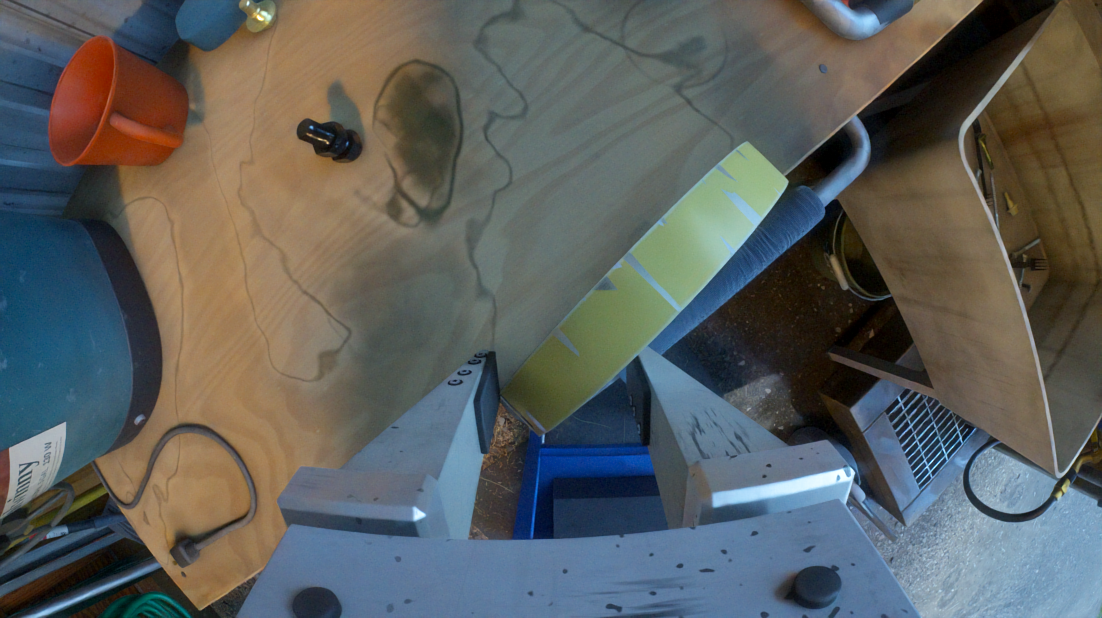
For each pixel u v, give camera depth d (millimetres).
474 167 368
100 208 369
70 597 519
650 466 1046
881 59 358
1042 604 1383
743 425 92
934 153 412
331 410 383
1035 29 357
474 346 379
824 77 361
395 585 50
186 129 364
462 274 375
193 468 390
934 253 515
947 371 639
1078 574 1376
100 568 994
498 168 368
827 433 1268
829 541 51
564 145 367
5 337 177
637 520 952
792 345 1247
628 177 369
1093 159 447
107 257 332
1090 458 535
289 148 366
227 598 1336
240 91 361
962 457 1085
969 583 1340
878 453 1080
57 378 226
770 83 362
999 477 1297
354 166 368
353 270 374
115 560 1081
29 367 196
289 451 387
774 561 50
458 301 376
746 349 1248
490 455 1277
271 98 363
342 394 382
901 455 1081
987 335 474
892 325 1202
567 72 362
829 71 360
